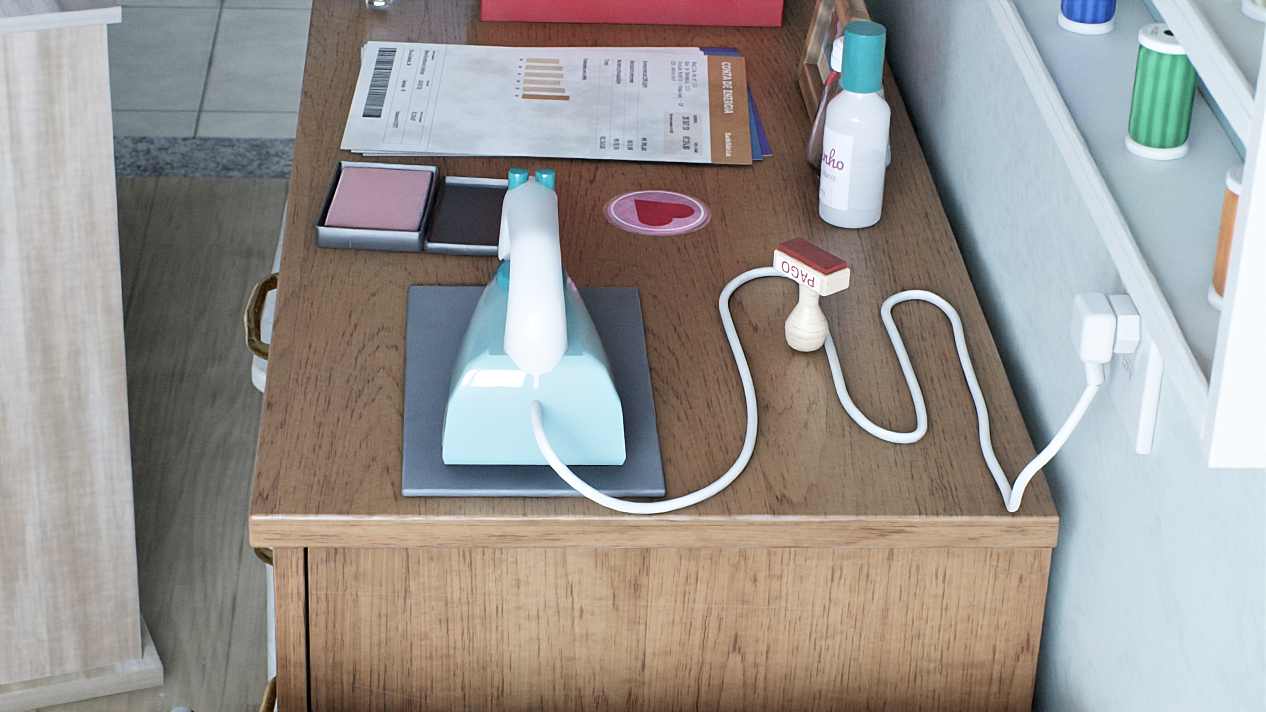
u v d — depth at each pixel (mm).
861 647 1599
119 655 2862
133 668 2860
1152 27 1228
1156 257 1146
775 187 1937
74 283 2647
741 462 1580
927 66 2102
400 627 1572
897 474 1586
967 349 1728
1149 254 1148
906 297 1783
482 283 1784
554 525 1532
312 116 2016
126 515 2788
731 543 1545
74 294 2653
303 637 1573
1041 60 1324
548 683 1597
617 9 2202
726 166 1966
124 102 4261
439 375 1660
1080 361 1594
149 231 3855
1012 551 1574
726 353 1711
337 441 1594
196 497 3223
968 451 1613
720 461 1591
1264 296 989
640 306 1756
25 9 2507
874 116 1842
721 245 1849
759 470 1584
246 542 3139
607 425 1538
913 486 1574
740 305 1770
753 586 1574
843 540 1549
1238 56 1024
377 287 1772
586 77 2098
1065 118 1261
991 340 1741
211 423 3380
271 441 1591
